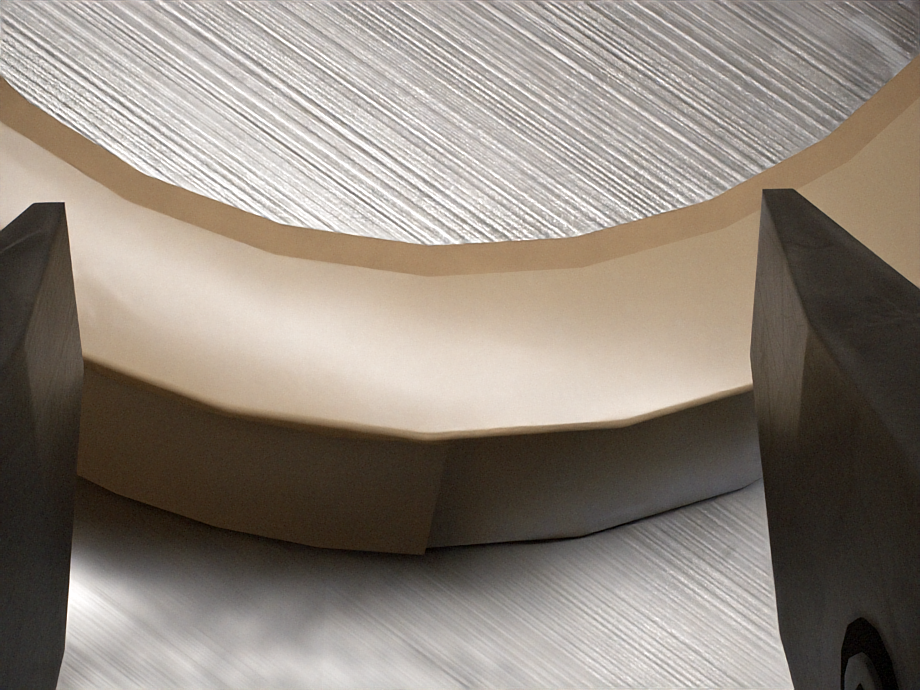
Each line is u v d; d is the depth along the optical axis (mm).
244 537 160
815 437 112
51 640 119
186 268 146
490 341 145
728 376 146
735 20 178
